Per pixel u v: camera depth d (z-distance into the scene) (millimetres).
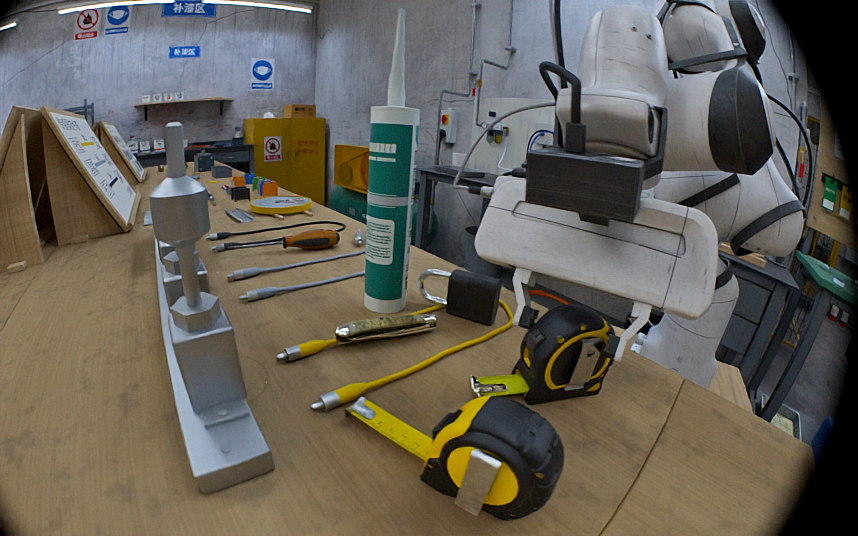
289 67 3704
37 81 2022
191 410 205
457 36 2171
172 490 164
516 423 156
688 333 408
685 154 247
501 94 2029
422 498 183
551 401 264
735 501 140
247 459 178
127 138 2912
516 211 285
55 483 136
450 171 1705
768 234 297
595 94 186
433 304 416
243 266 489
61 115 511
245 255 530
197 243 573
